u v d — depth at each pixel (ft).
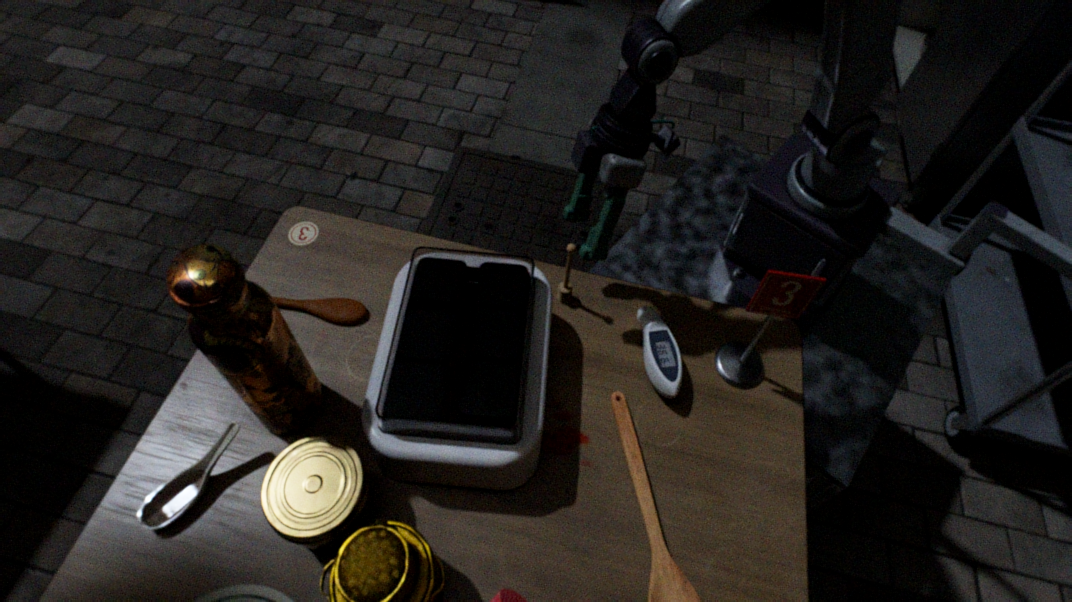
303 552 2.055
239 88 7.127
